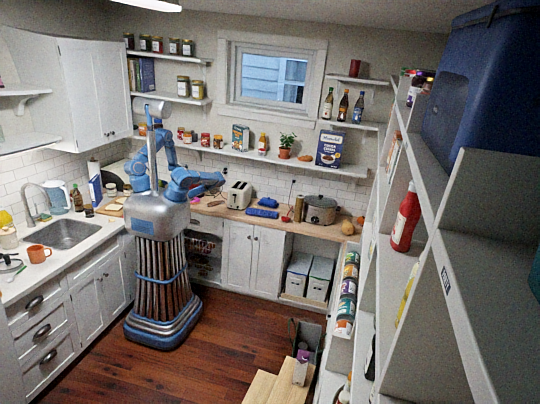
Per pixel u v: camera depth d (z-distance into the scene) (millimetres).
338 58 2584
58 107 2304
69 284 2207
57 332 2198
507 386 223
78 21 2613
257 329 2941
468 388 513
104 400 2271
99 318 2585
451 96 596
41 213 2544
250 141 3022
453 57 677
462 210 404
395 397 556
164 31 2801
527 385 227
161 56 2648
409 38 2425
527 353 250
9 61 2220
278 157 2858
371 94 2634
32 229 2400
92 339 2544
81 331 2410
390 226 1036
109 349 2619
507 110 493
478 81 512
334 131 2668
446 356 498
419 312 477
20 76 2272
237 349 2734
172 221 2282
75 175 2849
